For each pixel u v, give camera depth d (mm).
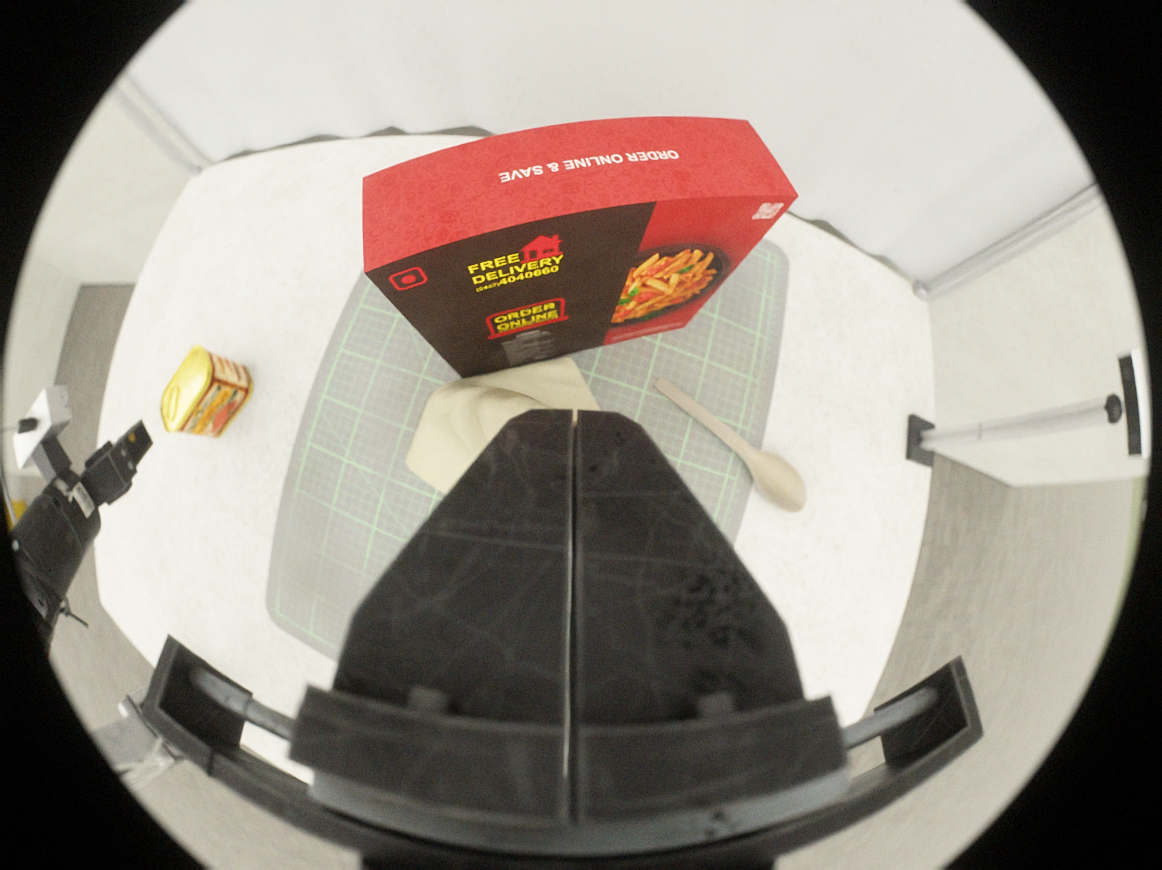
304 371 346
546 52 261
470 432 223
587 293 234
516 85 309
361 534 329
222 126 301
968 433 283
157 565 298
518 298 215
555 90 316
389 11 188
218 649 295
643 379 360
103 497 107
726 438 347
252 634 305
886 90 168
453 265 160
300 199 370
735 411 361
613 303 262
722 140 158
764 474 354
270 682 298
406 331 353
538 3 197
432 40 244
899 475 368
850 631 343
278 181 372
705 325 370
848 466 365
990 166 157
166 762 105
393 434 342
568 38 243
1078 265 151
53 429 66
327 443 337
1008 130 98
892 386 381
